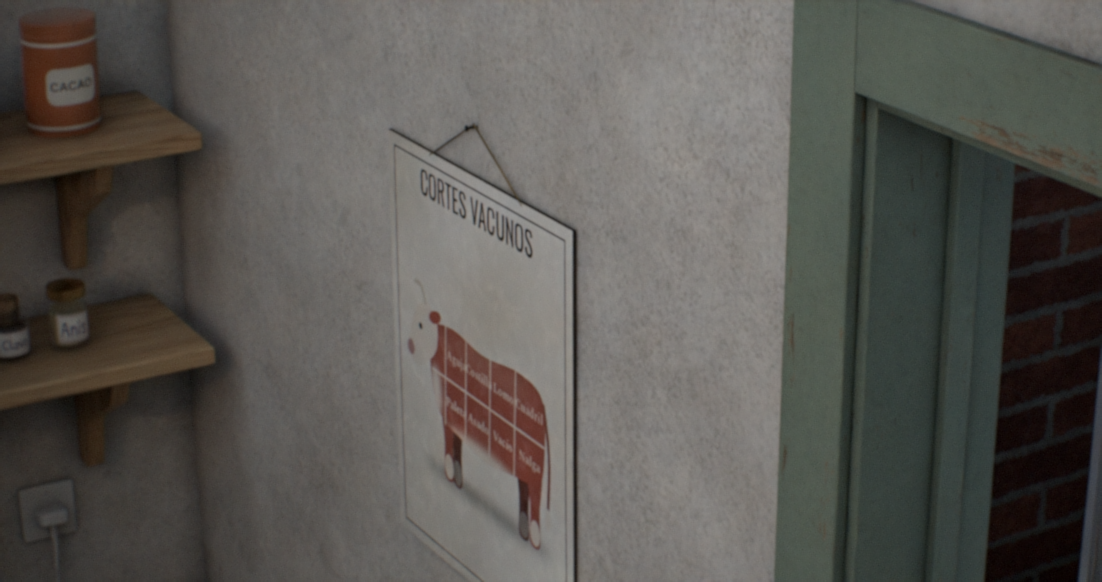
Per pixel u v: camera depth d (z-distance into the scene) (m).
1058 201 3.067
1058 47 1.543
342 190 2.620
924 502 1.896
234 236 2.950
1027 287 3.083
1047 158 1.554
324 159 2.649
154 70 3.037
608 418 2.179
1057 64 1.527
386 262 2.551
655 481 2.125
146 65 3.028
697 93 1.941
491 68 2.251
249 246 2.910
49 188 2.999
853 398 1.828
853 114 1.736
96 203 2.915
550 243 2.203
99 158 2.772
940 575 1.918
